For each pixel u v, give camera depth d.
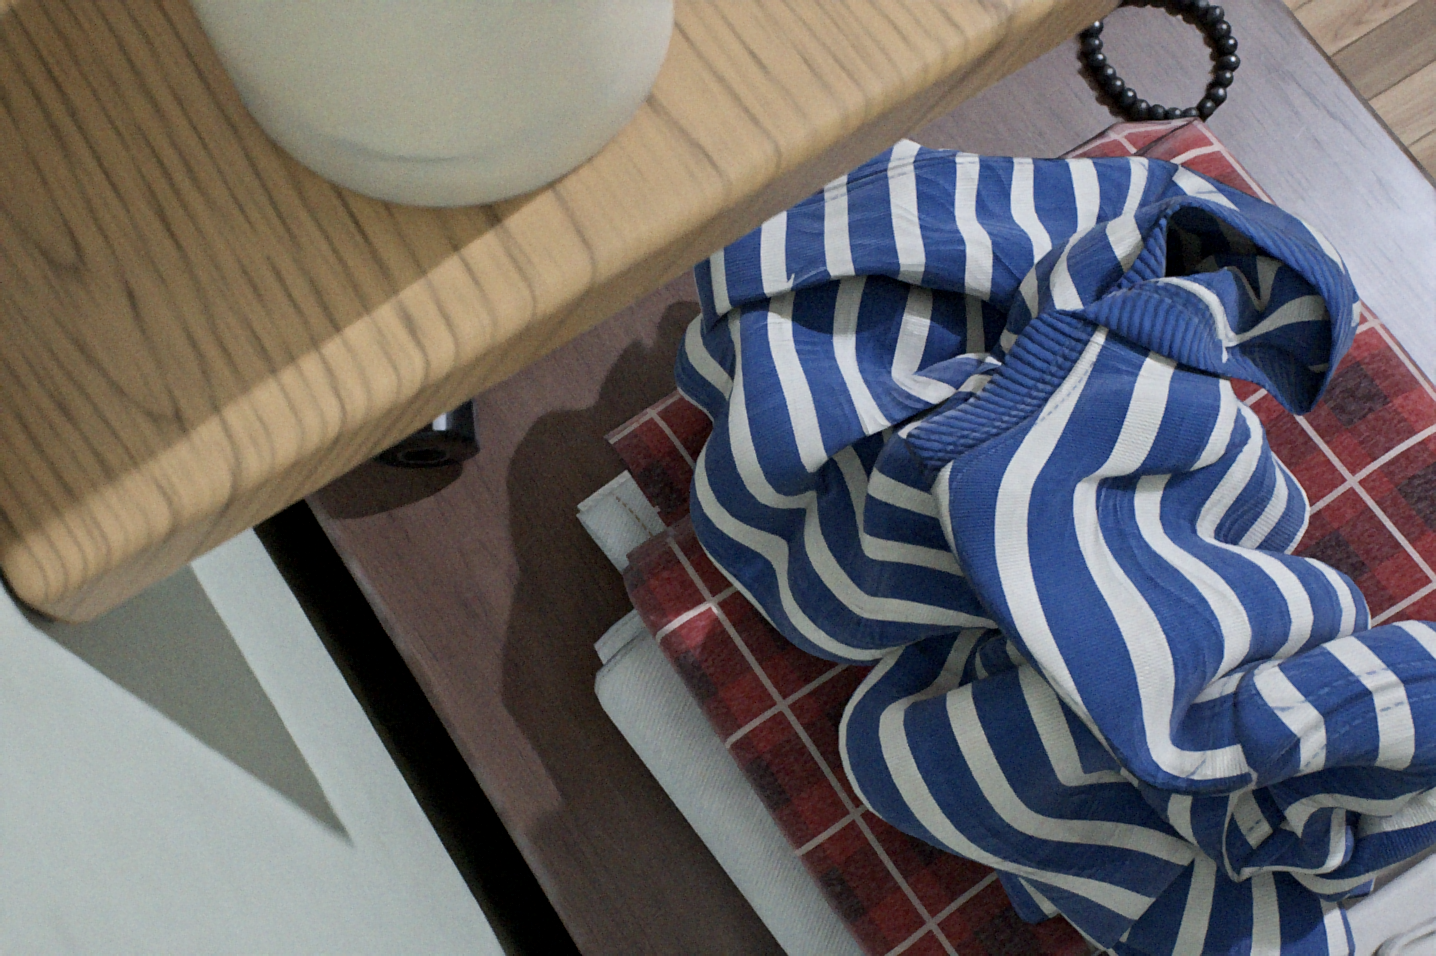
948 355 0.610
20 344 0.276
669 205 0.282
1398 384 0.658
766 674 0.635
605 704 0.674
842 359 0.612
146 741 0.299
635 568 0.650
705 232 0.289
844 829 0.621
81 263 0.280
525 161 0.272
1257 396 0.667
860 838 0.622
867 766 0.560
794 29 0.291
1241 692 0.506
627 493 0.708
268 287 0.279
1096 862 0.557
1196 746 0.508
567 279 0.279
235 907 0.289
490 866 0.915
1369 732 0.498
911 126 0.302
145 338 0.276
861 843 0.621
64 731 0.252
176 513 0.270
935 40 0.290
